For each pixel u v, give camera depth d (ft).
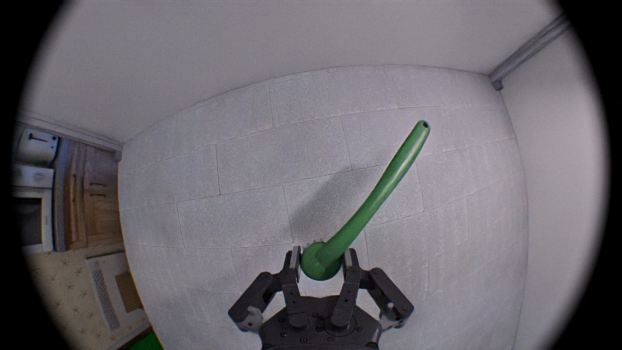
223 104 1.190
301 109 1.147
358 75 1.166
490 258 0.895
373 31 0.830
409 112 1.110
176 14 0.436
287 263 0.545
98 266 1.880
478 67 1.040
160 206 1.113
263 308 0.410
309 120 1.133
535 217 0.796
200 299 0.993
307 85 1.171
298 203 1.067
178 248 1.059
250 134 1.142
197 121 1.187
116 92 0.643
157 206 1.114
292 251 0.586
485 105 1.089
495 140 1.038
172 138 1.185
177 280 1.020
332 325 0.291
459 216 0.987
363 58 1.099
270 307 0.975
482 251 0.919
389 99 1.129
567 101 0.397
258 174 1.103
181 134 1.182
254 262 1.027
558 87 0.434
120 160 1.200
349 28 0.809
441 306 0.883
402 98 1.126
